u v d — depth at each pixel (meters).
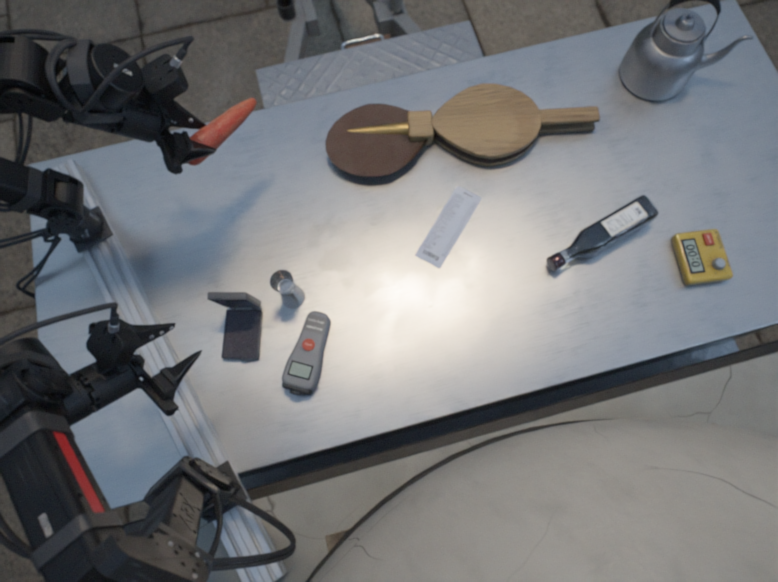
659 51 0.974
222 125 0.811
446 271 0.960
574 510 0.519
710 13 1.124
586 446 0.621
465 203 0.998
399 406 0.890
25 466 0.470
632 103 1.060
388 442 1.354
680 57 0.970
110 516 0.460
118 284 0.929
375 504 0.847
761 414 0.881
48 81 0.578
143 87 0.672
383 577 0.549
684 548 0.460
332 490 0.854
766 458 0.568
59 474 0.459
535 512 0.531
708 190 1.001
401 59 1.453
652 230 0.979
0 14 2.420
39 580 1.725
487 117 1.008
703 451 0.579
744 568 0.440
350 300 0.946
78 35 2.378
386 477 0.859
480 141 0.993
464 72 1.088
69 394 0.577
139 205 1.008
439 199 1.003
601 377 1.396
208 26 2.383
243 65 2.318
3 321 1.986
